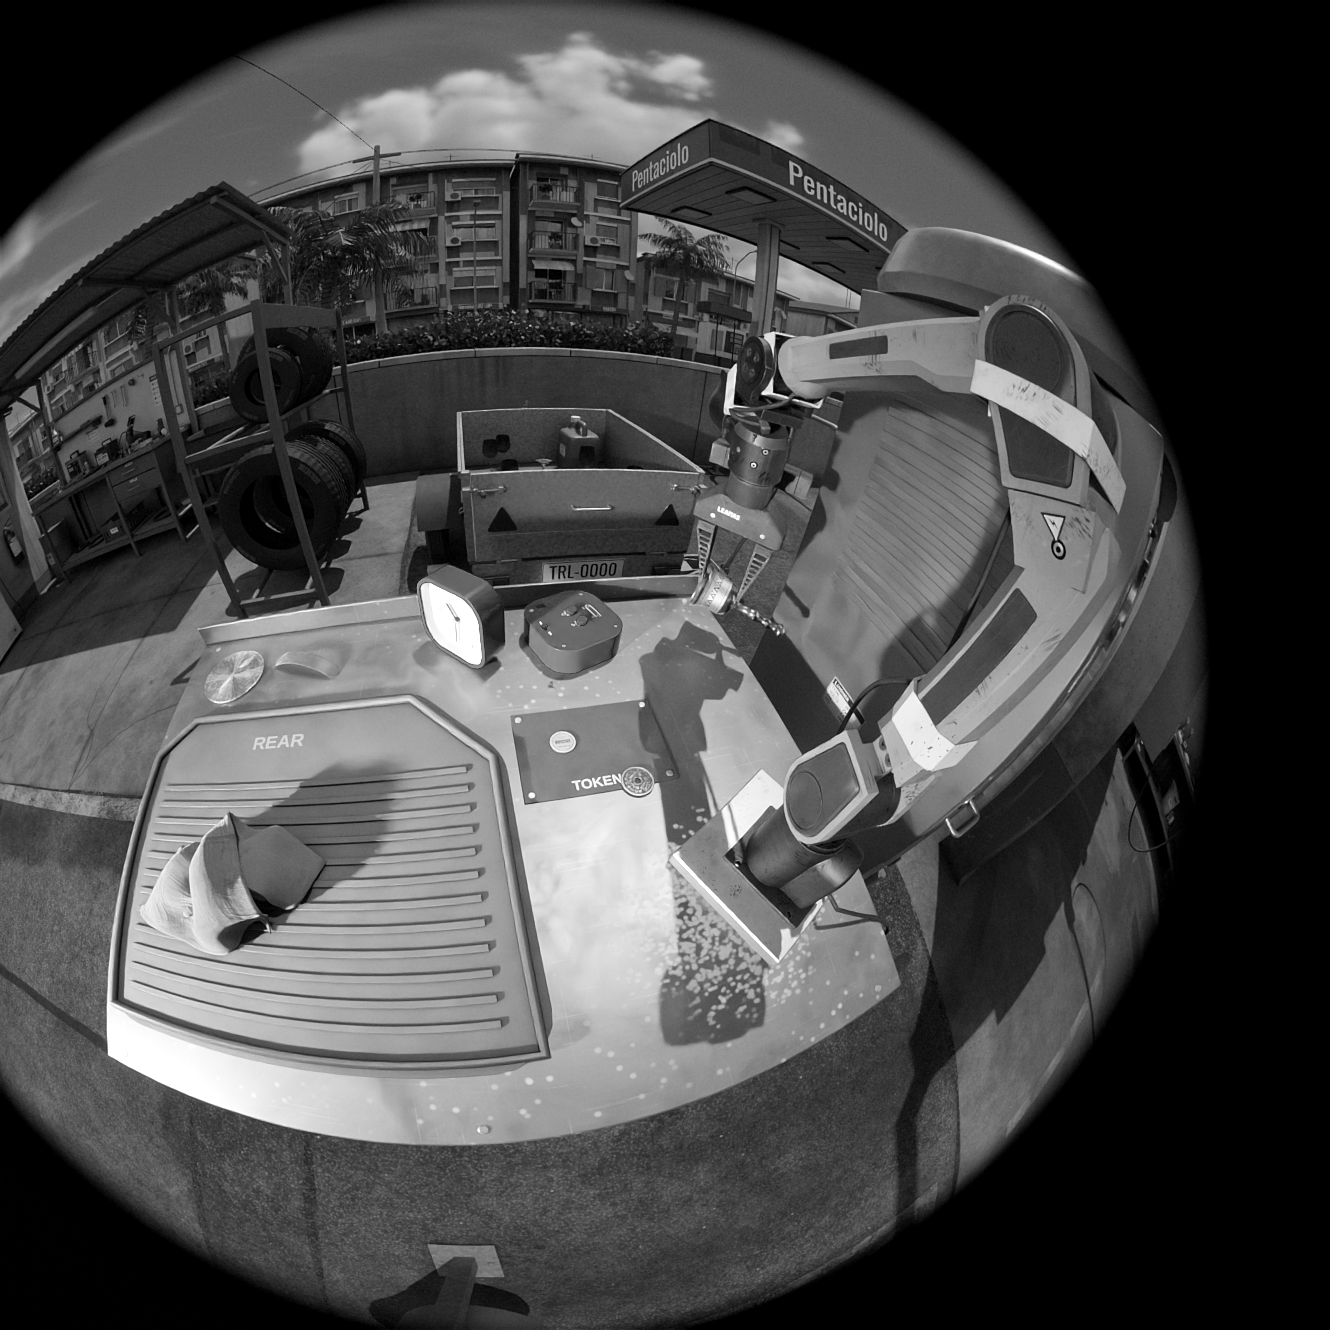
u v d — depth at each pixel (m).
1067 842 0.685
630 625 0.582
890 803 0.205
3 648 1.583
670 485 1.421
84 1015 0.426
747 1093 0.554
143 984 0.201
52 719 1.270
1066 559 0.057
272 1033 0.210
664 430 3.272
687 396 3.046
